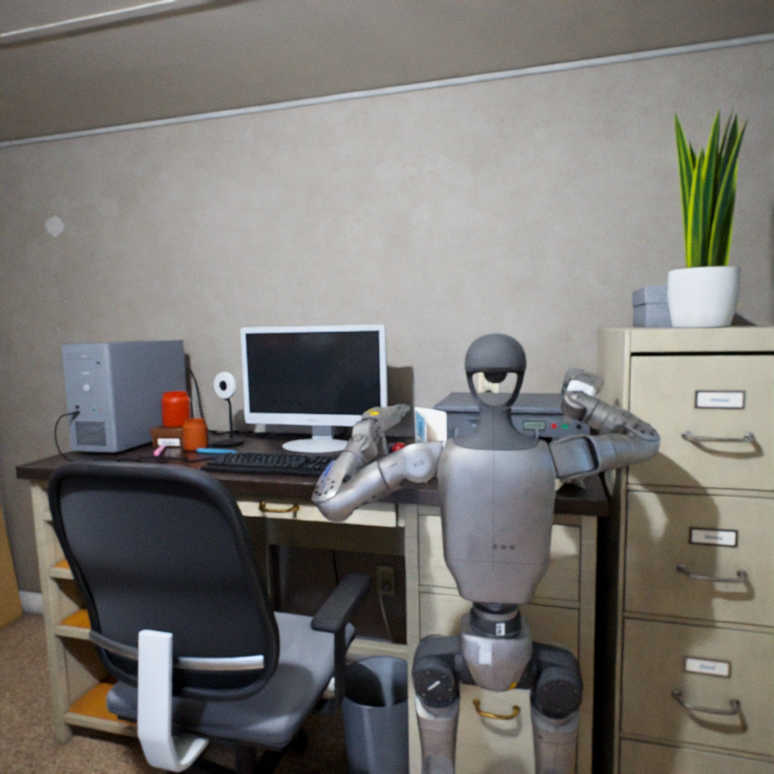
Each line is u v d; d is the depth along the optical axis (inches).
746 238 67.71
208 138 84.99
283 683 50.46
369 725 61.87
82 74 70.63
